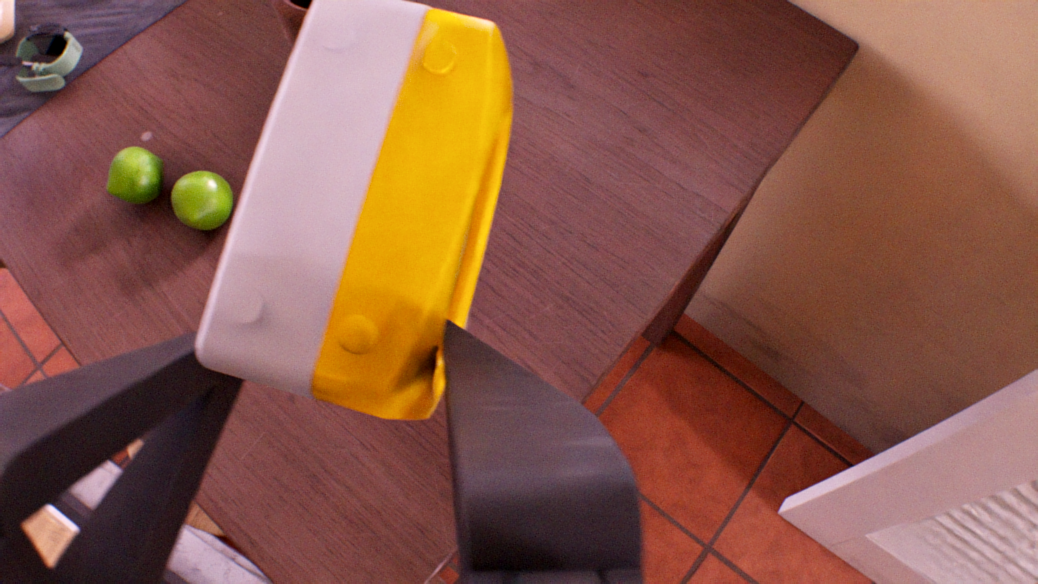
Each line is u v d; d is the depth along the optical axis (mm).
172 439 119
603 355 503
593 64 635
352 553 431
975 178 709
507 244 541
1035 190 659
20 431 78
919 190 779
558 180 571
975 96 641
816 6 703
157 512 107
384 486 452
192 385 119
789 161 898
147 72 611
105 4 655
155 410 106
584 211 558
